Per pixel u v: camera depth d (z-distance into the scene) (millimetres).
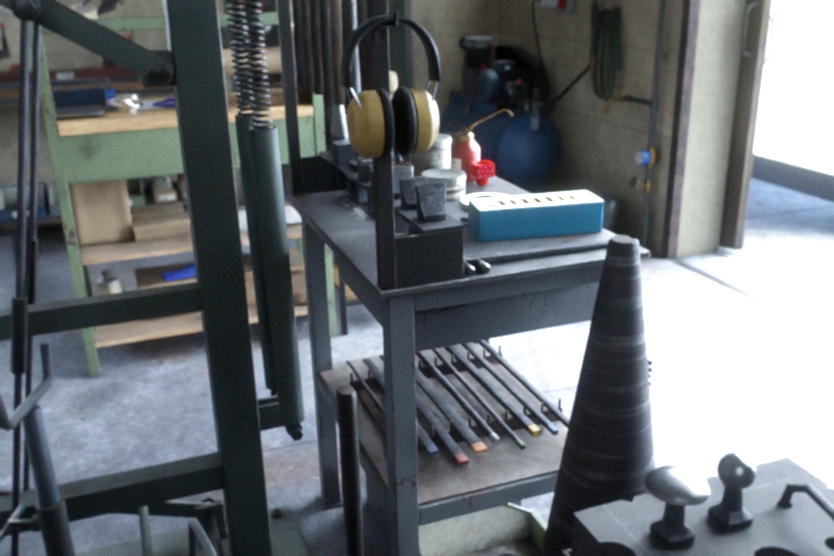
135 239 3001
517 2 5079
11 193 4389
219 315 1692
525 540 2065
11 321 1422
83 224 2951
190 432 2597
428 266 1370
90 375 2962
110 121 2709
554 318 1638
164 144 2796
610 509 1107
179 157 2827
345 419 1355
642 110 4047
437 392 1882
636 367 1291
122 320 1651
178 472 1800
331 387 1996
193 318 3125
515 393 1861
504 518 2031
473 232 1619
